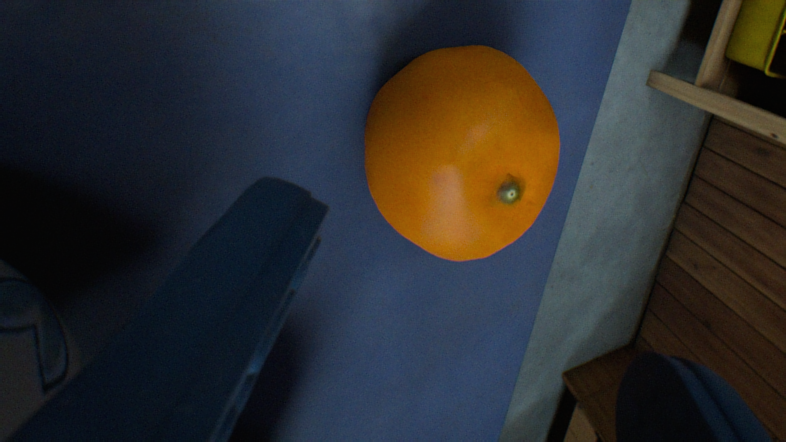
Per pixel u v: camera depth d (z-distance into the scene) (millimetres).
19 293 61
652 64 1251
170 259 103
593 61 167
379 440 154
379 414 151
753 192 1336
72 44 84
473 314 165
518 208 87
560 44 156
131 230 97
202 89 98
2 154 82
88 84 87
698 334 1391
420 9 122
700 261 1433
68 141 87
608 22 167
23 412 52
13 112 82
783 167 1280
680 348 1431
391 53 121
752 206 1331
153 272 101
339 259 127
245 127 105
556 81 159
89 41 85
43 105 84
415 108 88
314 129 114
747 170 1364
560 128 166
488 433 188
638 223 1418
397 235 137
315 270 124
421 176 81
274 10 102
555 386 1380
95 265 95
